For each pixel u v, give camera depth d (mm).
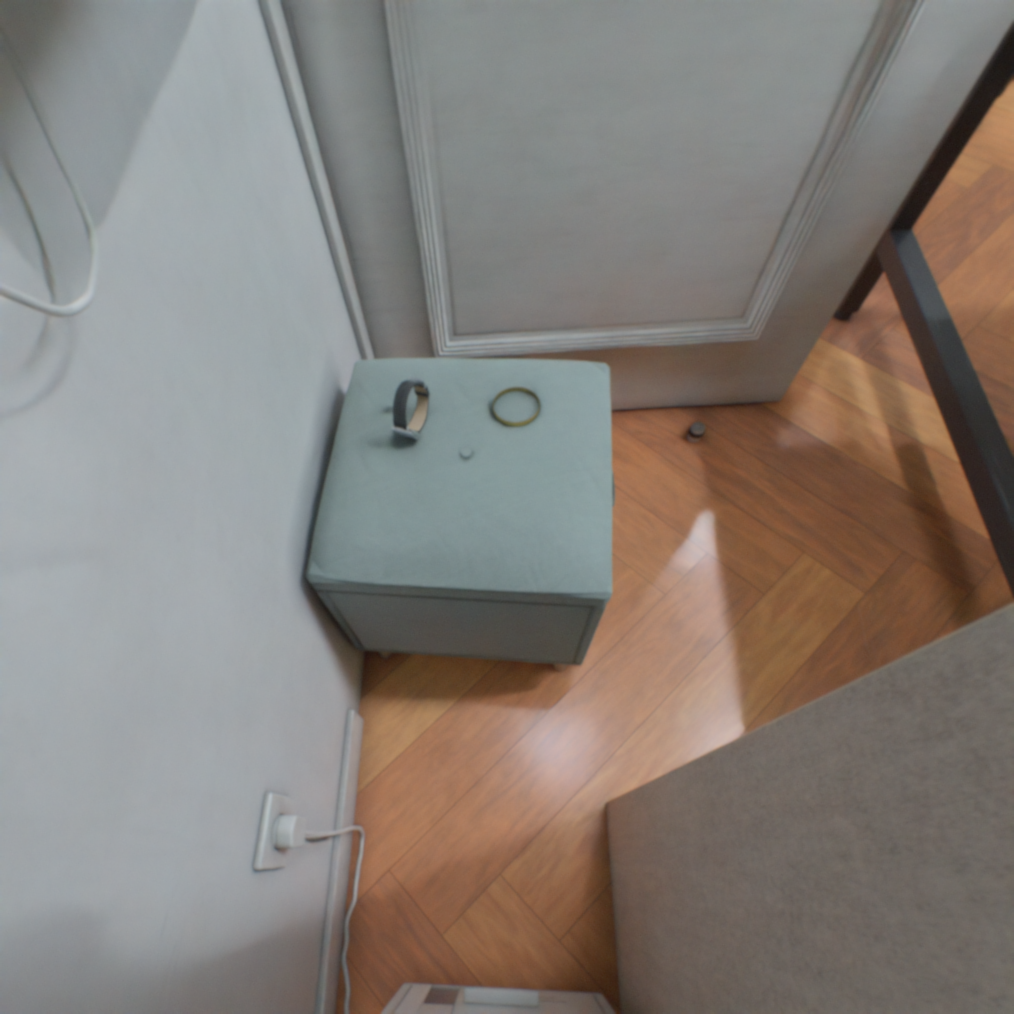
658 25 709
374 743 1063
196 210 519
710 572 1150
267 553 672
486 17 702
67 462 364
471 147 832
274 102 698
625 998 833
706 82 761
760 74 753
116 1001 407
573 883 942
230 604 580
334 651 936
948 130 1034
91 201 386
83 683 377
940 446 1228
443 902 946
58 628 356
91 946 383
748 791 410
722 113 793
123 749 416
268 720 672
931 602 1089
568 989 883
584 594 724
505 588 730
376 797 1023
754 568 1146
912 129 812
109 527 402
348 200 904
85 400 380
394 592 770
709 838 489
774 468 1238
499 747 1042
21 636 328
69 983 363
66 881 361
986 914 208
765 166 853
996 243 1461
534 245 966
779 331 1128
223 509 566
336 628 948
